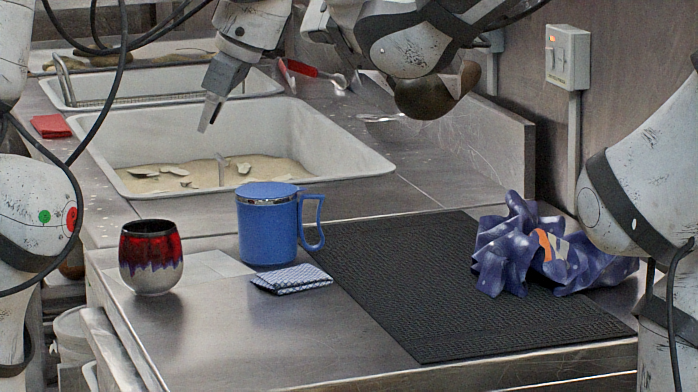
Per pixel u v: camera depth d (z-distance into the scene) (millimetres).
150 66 3821
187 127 3326
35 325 3754
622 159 1525
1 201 1511
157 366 1978
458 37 1585
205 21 4858
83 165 2906
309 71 3593
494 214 2561
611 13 2368
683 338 1574
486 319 2102
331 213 2586
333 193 2696
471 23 1576
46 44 4138
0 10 1555
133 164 3305
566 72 2451
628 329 2056
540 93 2632
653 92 2272
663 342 1595
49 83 3608
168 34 4226
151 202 2668
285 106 3372
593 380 2028
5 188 1515
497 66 2789
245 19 2089
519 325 2078
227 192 2716
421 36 1595
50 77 3658
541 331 2056
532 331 2057
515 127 2638
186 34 4239
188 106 3322
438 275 2274
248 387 1909
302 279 2242
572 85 2448
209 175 3233
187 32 4240
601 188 1522
